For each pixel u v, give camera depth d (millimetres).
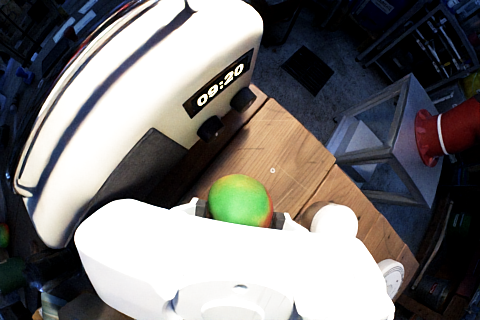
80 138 77
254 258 93
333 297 65
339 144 903
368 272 81
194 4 85
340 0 815
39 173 70
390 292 210
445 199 987
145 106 89
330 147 899
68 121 77
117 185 109
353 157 588
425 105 445
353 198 253
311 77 1113
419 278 807
